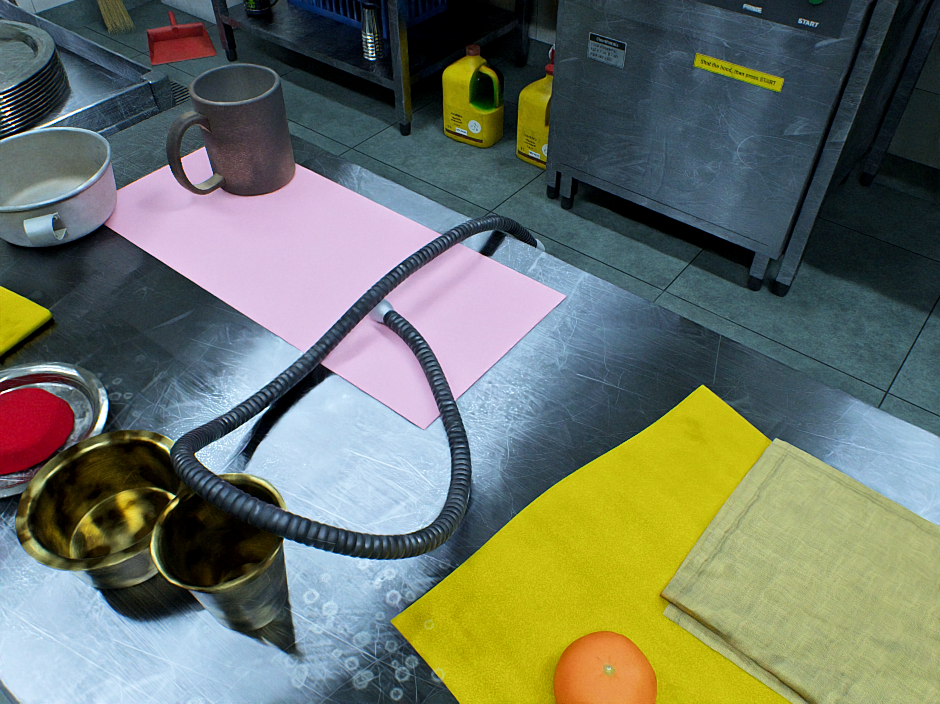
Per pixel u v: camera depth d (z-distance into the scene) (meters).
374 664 0.422
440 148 2.443
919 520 0.481
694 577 0.452
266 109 0.686
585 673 0.381
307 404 0.554
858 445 0.528
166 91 0.909
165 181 0.757
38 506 0.445
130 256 0.675
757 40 1.563
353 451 0.524
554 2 2.647
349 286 0.645
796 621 0.434
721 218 1.863
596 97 1.892
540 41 2.774
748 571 0.455
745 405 0.554
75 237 0.678
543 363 0.583
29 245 0.670
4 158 0.707
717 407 0.550
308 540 0.386
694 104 1.737
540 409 0.551
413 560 0.466
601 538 0.476
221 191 0.744
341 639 0.432
